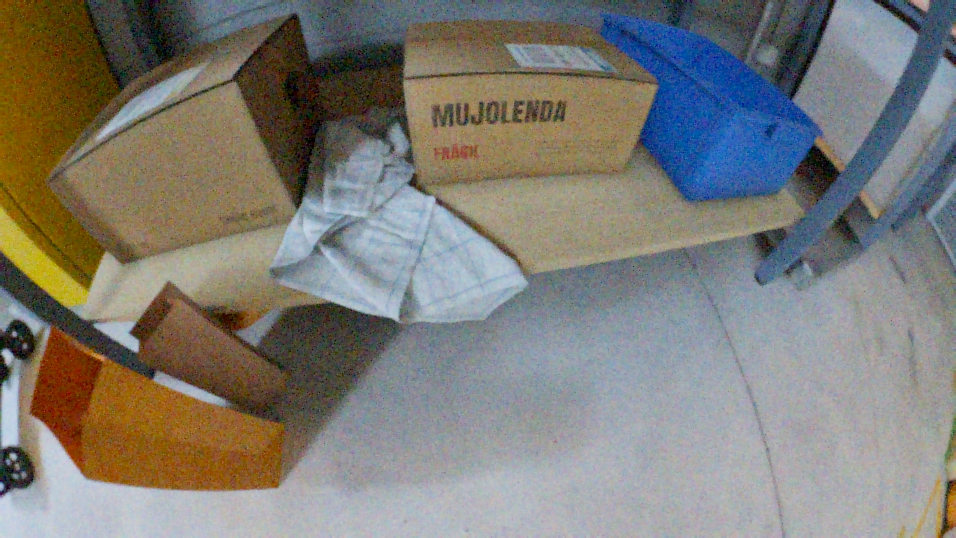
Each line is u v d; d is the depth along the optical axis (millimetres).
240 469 268
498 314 506
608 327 490
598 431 395
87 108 340
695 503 309
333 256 331
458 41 348
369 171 409
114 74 415
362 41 617
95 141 192
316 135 447
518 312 508
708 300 513
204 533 258
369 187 394
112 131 195
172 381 402
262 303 317
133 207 270
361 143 428
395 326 493
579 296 524
